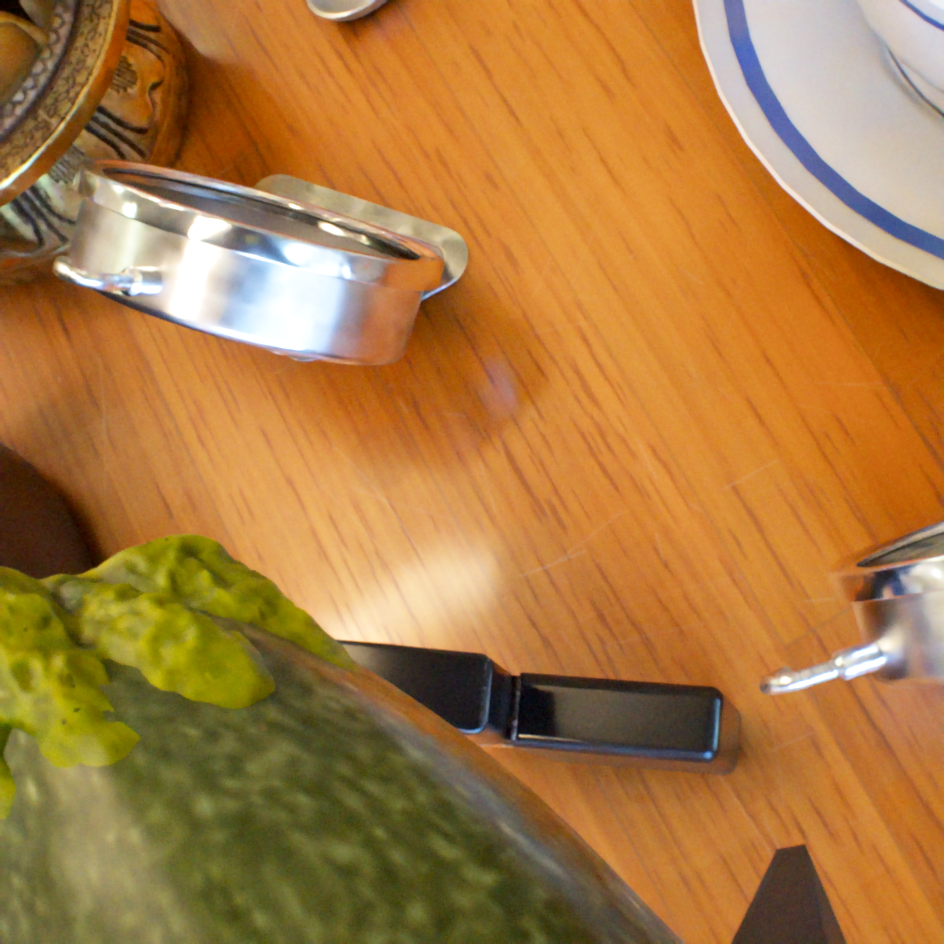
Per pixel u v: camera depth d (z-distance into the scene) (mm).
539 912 81
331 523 336
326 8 361
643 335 329
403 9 360
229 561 100
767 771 303
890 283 319
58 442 356
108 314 360
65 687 85
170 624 89
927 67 284
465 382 336
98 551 347
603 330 331
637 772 309
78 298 363
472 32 355
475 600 325
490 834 84
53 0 313
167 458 348
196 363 352
